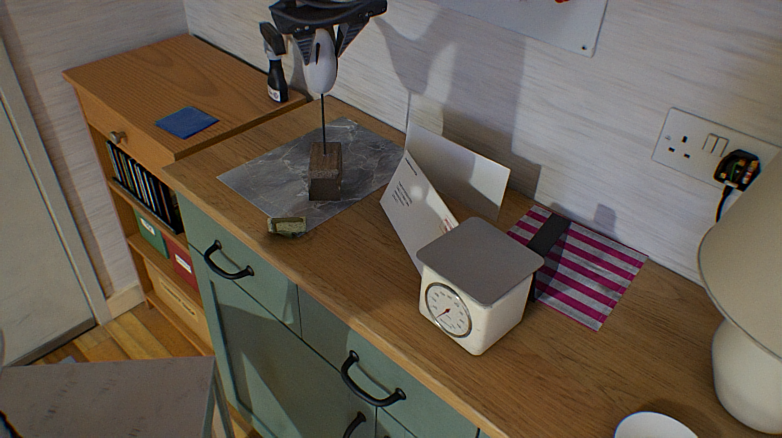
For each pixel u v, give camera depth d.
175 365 0.814
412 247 0.929
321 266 0.909
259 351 1.228
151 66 1.450
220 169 1.095
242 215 0.995
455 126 1.117
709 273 0.630
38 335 1.742
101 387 0.783
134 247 1.728
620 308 0.865
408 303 0.857
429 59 1.086
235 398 1.491
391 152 1.156
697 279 0.912
